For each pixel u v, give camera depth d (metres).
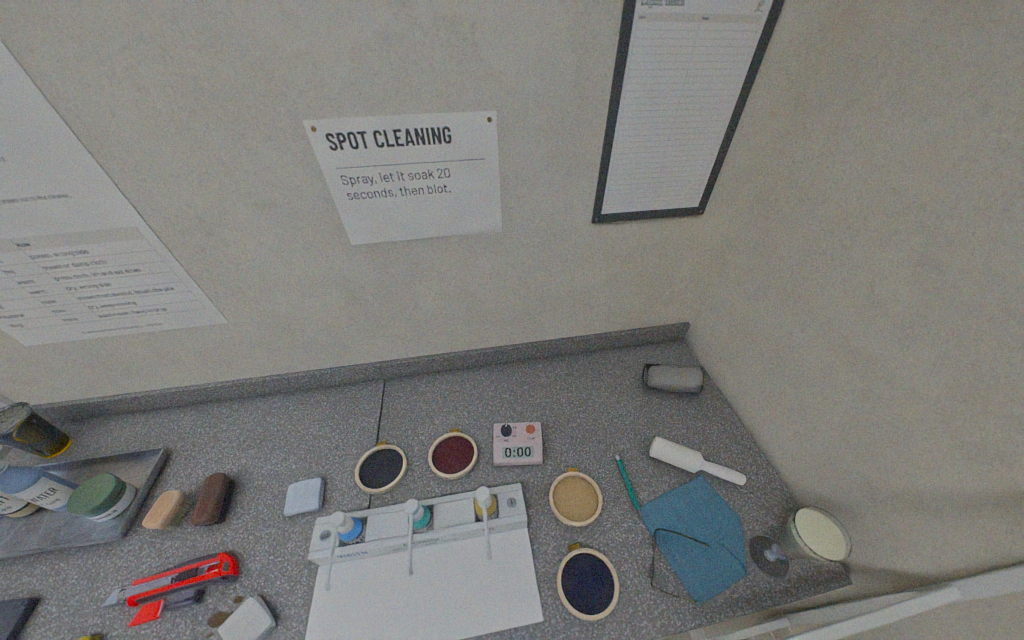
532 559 0.630
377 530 0.621
